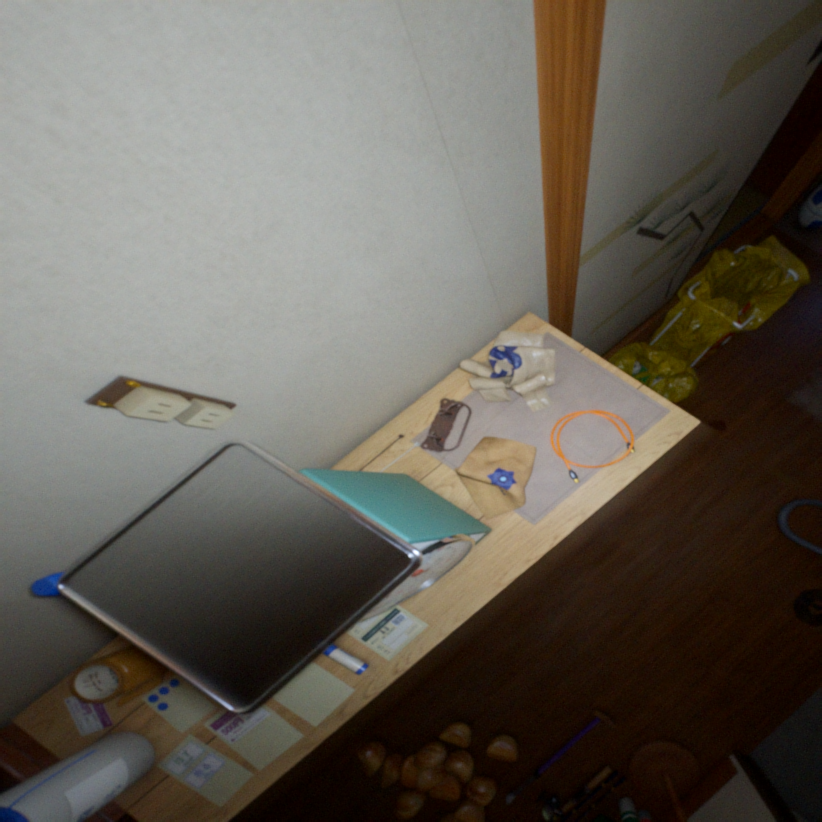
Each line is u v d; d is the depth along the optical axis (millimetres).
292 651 223
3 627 333
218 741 468
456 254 336
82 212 157
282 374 312
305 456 446
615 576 1229
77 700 473
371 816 1156
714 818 1050
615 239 589
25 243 154
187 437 297
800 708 1188
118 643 480
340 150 204
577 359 517
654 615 1216
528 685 1195
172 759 465
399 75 194
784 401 1287
